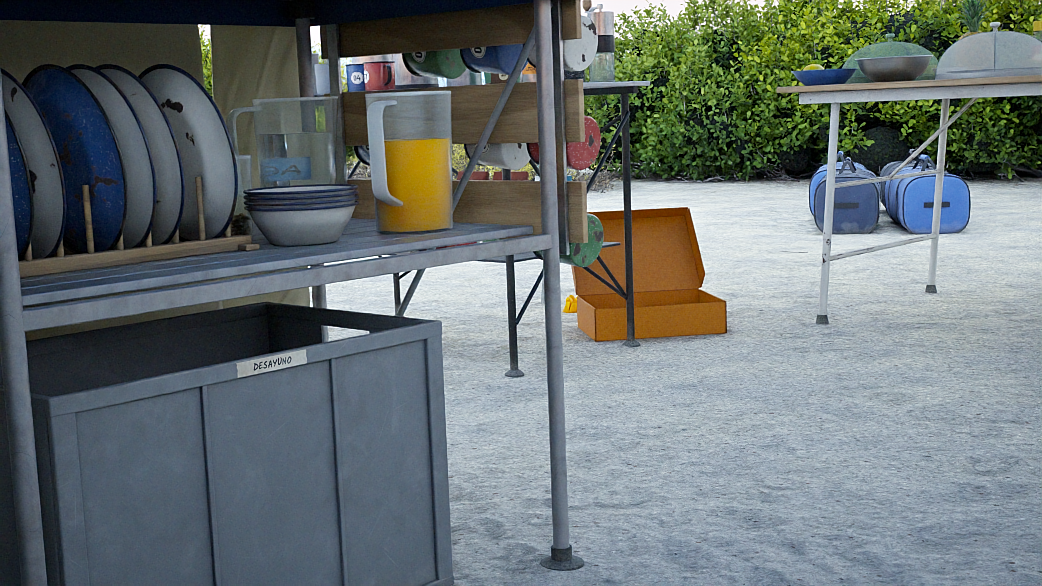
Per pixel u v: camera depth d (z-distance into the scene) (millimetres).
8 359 1362
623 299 4237
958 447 2637
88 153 1604
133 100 1668
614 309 3953
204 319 2064
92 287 1454
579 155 2054
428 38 2169
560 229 2024
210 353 2078
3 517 1583
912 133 10208
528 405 3153
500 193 2107
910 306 4381
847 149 10101
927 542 2091
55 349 1885
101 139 1599
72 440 1485
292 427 1719
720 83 11133
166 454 1583
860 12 11310
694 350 3762
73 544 1494
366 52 2273
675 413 3014
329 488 1771
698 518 2253
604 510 2318
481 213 2140
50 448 1473
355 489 1805
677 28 11994
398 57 4140
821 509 2277
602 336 3961
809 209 8237
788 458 2604
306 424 1736
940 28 10153
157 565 1584
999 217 7248
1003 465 2500
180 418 1594
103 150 1601
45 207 1565
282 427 1707
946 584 1911
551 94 1942
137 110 1664
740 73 11267
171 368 2028
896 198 6736
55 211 1565
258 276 1587
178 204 1682
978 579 1926
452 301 4907
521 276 5550
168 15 2146
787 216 7820
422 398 1887
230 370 1634
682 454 2663
